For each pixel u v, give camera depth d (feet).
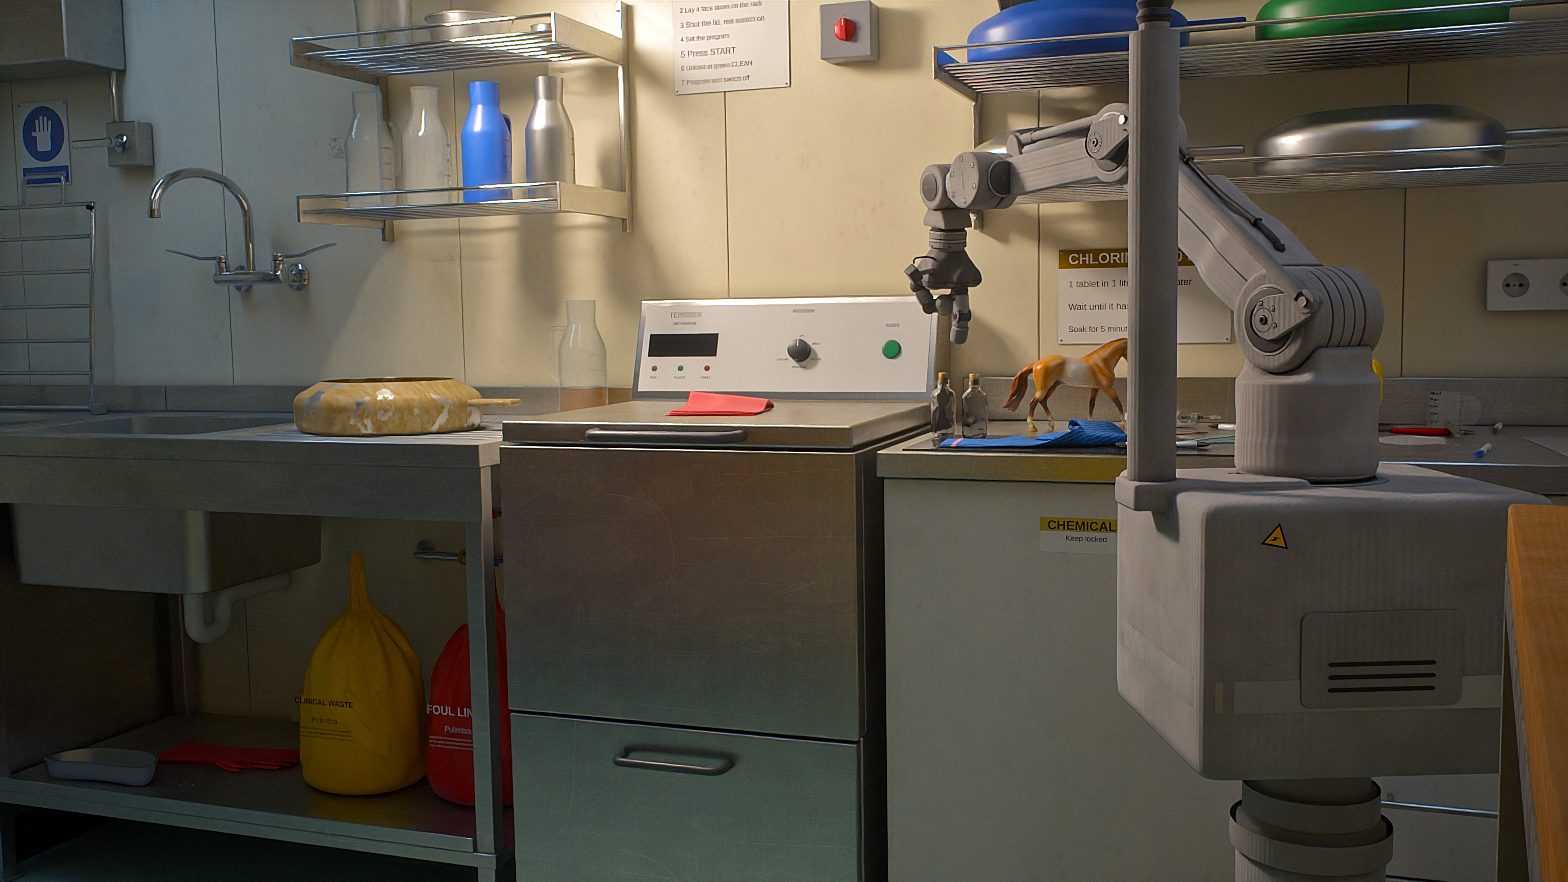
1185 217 5.552
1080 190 7.387
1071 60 7.332
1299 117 7.155
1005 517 6.693
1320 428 4.958
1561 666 1.585
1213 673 4.616
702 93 9.042
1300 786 5.041
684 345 8.872
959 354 8.628
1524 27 6.617
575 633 7.393
